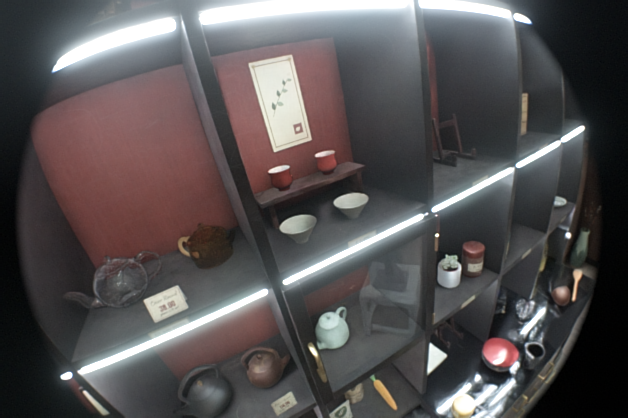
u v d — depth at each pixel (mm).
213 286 450
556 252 1240
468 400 785
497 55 594
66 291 404
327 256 478
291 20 406
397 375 1029
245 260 506
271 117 616
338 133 709
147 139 519
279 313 525
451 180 635
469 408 760
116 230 545
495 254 833
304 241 518
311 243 510
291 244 523
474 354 974
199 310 401
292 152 669
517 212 1054
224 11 291
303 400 624
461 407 772
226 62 537
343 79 651
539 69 757
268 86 591
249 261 500
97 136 475
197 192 599
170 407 596
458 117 781
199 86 335
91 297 481
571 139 993
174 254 598
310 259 463
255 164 637
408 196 598
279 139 641
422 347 779
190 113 540
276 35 483
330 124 690
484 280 839
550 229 972
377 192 668
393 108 536
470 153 791
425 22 609
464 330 1087
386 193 650
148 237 581
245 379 710
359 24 520
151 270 551
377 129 609
